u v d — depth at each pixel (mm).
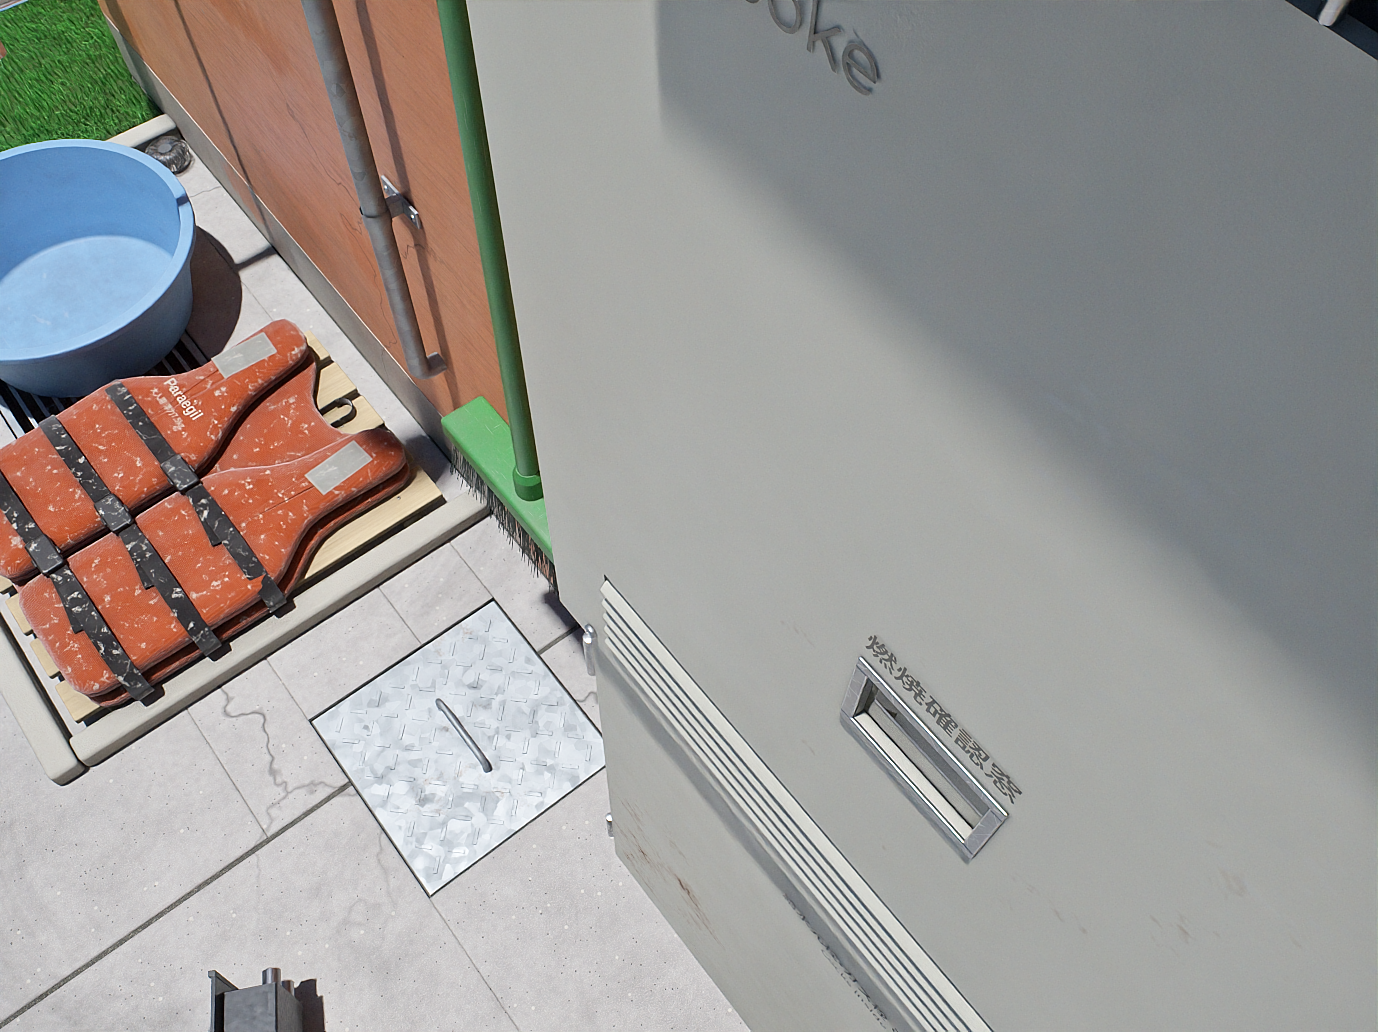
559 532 566
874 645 346
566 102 314
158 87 2126
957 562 282
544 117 330
